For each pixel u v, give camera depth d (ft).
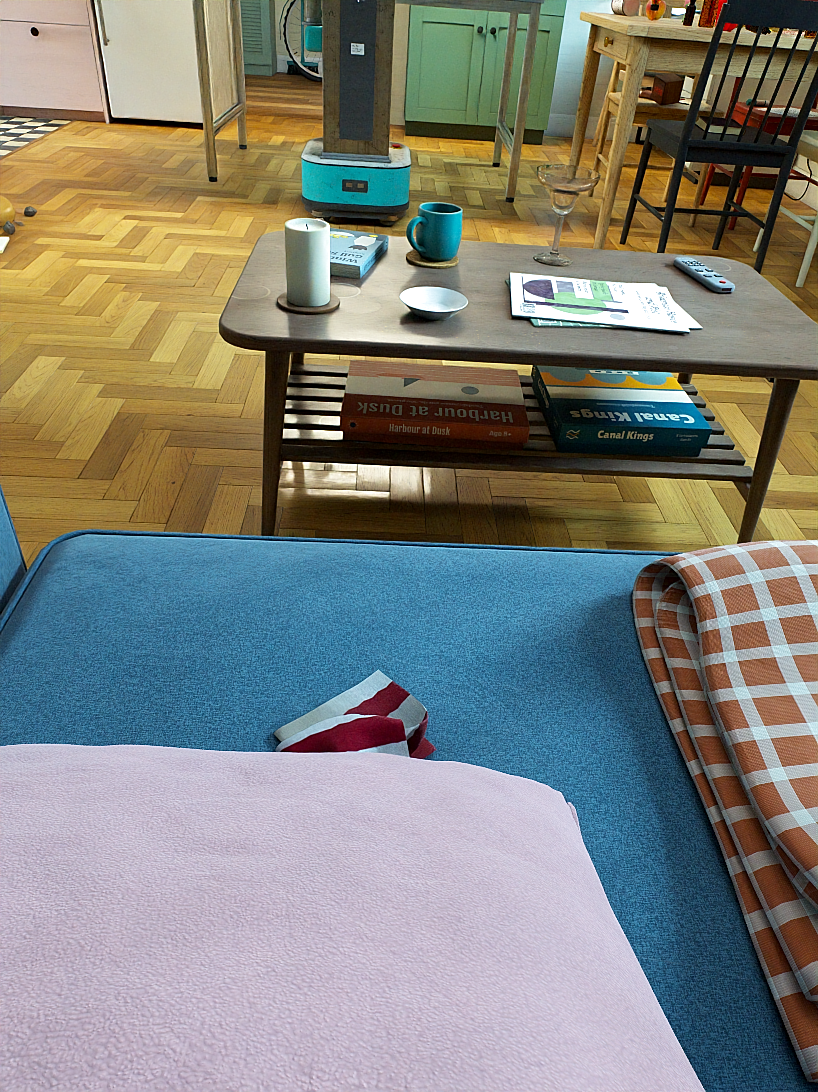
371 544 2.412
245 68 21.291
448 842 1.005
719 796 1.635
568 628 2.098
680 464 4.552
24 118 14.425
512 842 1.062
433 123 15.335
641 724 1.841
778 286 9.210
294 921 0.779
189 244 9.016
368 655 1.949
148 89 14.138
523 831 1.111
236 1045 0.606
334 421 4.694
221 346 6.789
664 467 4.512
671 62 8.483
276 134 14.691
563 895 0.960
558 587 2.247
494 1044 0.645
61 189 10.590
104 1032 0.610
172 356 6.561
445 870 0.925
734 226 11.169
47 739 1.690
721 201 12.625
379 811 1.059
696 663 1.928
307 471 5.254
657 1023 0.795
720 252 10.210
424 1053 0.622
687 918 1.458
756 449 5.921
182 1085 0.567
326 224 3.777
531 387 5.254
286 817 1.011
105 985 0.664
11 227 8.835
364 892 0.848
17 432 5.414
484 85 14.775
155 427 5.592
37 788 1.060
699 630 1.905
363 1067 0.603
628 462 4.531
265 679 1.833
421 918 0.820
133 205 10.176
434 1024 0.658
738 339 3.996
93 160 12.066
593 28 10.080
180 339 6.851
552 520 4.977
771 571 2.000
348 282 4.297
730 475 4.495
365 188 9.695
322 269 3.822
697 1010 1.318
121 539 2.315
